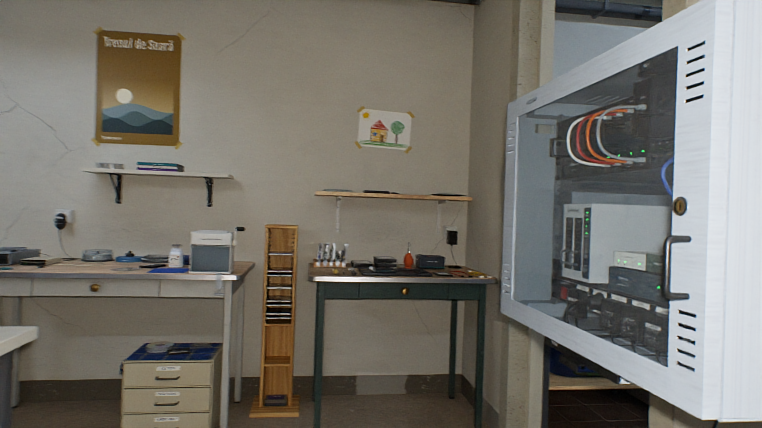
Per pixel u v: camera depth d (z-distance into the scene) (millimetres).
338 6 2720
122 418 2133
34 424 2256
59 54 2523
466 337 2765
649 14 2791
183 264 2411
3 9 2487
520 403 2190
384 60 2757
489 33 2565
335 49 2719
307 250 2701
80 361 2541
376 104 2752
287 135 2684
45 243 2516
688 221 597
